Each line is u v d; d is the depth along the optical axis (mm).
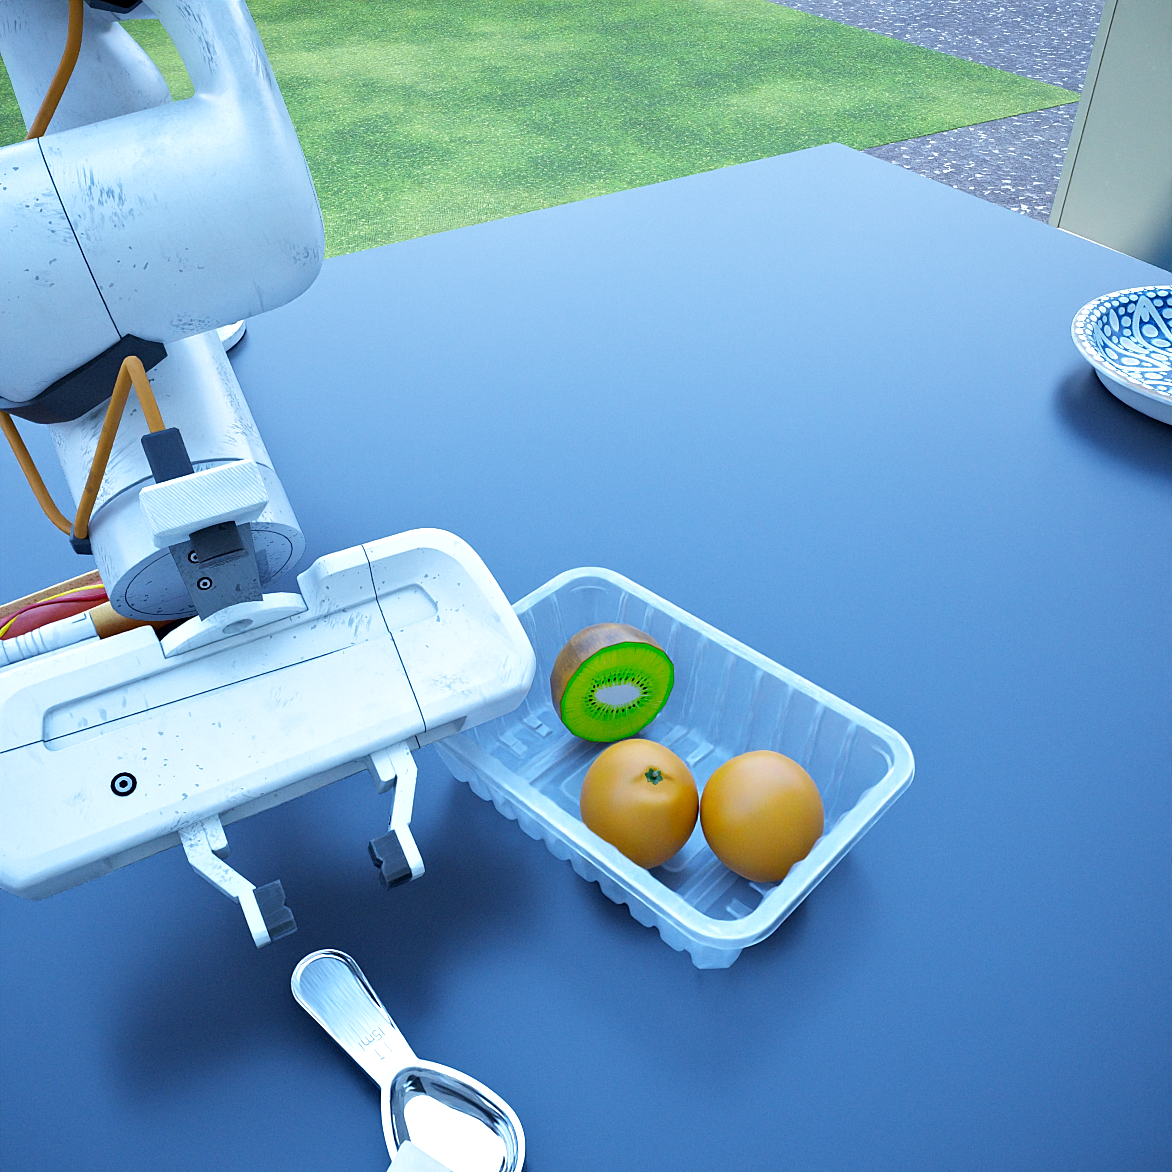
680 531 641
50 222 347
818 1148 369
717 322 853
